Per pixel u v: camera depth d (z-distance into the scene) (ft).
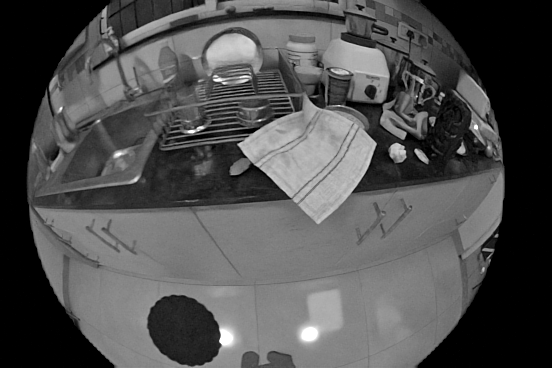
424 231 2.199
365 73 1.357
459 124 0.801
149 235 1.512
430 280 2.727
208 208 1.194
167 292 3.105
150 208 1.097
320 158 1.196
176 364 2.062
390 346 2.029
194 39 1.820
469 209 2.090
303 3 1.752
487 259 2.006
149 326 2.547
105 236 1.598
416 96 1.403
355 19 1.126
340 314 2.751
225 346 2.471
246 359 2.284
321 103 1.642
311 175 1.108
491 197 1.704
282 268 2.465
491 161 1.140
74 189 1.152
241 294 3.140
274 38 1.927
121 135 2.276
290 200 1.178
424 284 2.719
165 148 1.237
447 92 0.818
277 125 1.206
